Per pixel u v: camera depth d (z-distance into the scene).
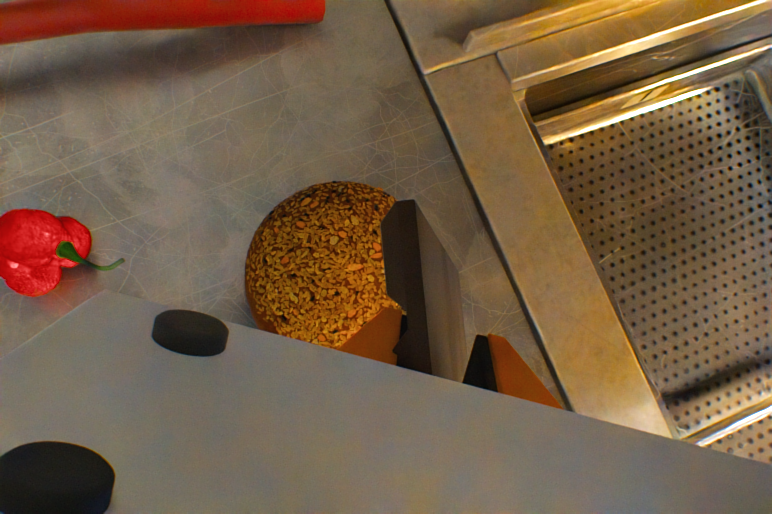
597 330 0.477
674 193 0.621
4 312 0.423
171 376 0.065
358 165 0.474
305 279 0.393
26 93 0.452
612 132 0.624
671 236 0.612
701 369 0.591
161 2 0.437
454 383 0.079
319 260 0.395
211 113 0.467
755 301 0.610
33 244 0.392
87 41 0.464
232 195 0.458
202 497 0.050
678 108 0.639
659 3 0.535
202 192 0.455
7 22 0.417
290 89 0.478
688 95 0.642
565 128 0.611
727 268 0.613
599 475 0.067
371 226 0.403
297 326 0.396
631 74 0.621
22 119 0.448
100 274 0.436
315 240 0.398
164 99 0.464
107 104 0.458
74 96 0.456
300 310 0.394
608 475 0.068
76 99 0.455
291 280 0.395
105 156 0.451
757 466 0.078
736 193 0.630
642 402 0.472
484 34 0.490
